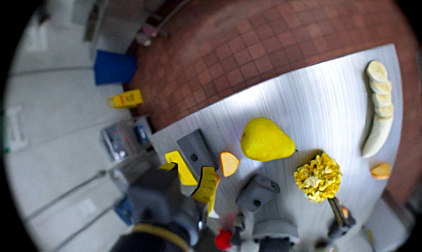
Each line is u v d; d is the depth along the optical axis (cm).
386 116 5.3
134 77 159.3
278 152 12.4
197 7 81.9
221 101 18.9
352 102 9.7
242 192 21.6
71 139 71.3
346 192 13.0
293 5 50.3
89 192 74.8
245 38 81.0
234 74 97.4
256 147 12.2
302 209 18.9
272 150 11.9
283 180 18.8
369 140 8.5
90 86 103.9
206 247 180.1
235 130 19.6
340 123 11.6
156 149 32.7
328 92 11.4
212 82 108.5
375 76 5.5
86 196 68.8
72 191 53.4
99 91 119.4
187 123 23.5
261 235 21.4
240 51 87.4
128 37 106.4
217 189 27.1
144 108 170.0
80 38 48.7
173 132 26.3
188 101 127.5
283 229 19.6
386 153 6.9
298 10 50.8
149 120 173.4
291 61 73.3
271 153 12.0
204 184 10.0
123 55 123.3
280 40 70.1
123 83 165.0
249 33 77.8
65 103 65.8
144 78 148.1
